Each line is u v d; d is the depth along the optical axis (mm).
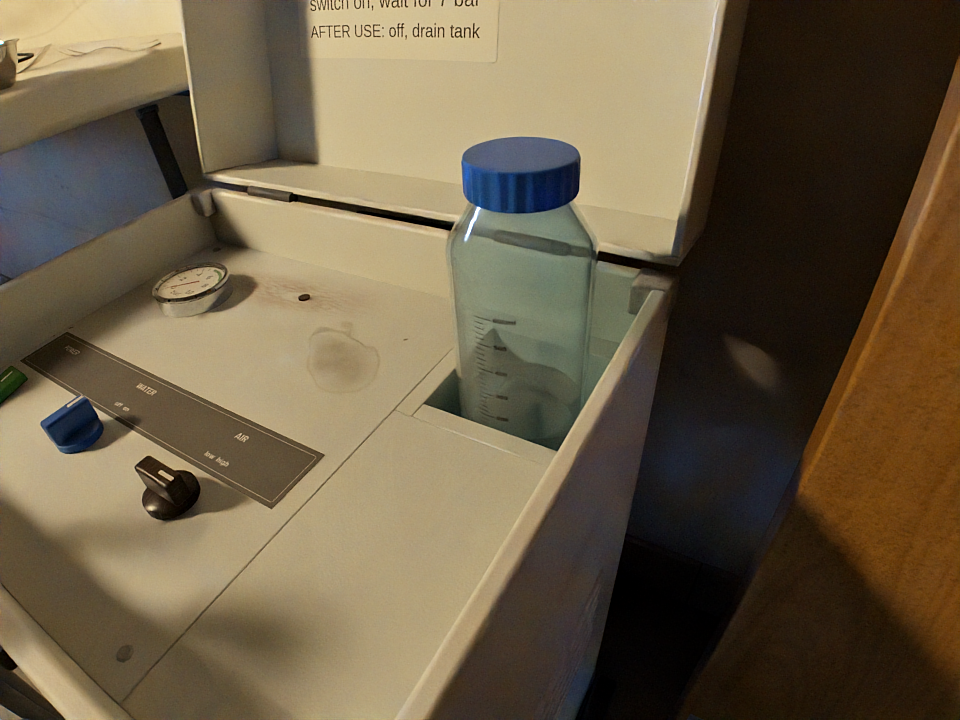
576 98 386
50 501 267
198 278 423
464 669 155
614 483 320
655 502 708
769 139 413
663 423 627
